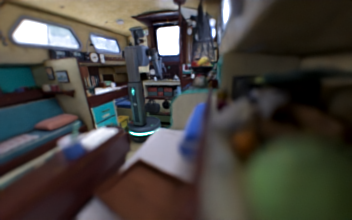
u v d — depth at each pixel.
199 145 0.299
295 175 0.145
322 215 0.118
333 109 0.560
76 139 0.618
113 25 2.011
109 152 0.707
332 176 0.129
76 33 1.645
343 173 0.129
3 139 1.034
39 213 0.402
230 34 0.757
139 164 0.770
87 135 0.762
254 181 0.189
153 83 2.439
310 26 0.325
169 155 0.862
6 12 1.023
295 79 0.427
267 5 0.239
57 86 1.371
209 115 0.475
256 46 0.660
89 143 0.678
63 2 1.254
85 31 1.752
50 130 1.250
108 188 0.615
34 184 0.440
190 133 0.523
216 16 1.649
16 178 0.463
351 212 0.109
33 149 1.048
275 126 0.334
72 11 1.419
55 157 0.584
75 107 1.475
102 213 0.517
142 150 0.908
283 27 0.352
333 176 0.129
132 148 1.873
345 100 0.510
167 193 0.585
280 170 0.160
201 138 0.327
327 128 0.353
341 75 0.390
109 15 1.721
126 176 0.684
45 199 0.420
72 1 1.280
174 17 2.255
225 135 0.464
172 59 2.552
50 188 0.447
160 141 1.023
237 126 0.424
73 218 0.556
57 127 1.258
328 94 0.600
